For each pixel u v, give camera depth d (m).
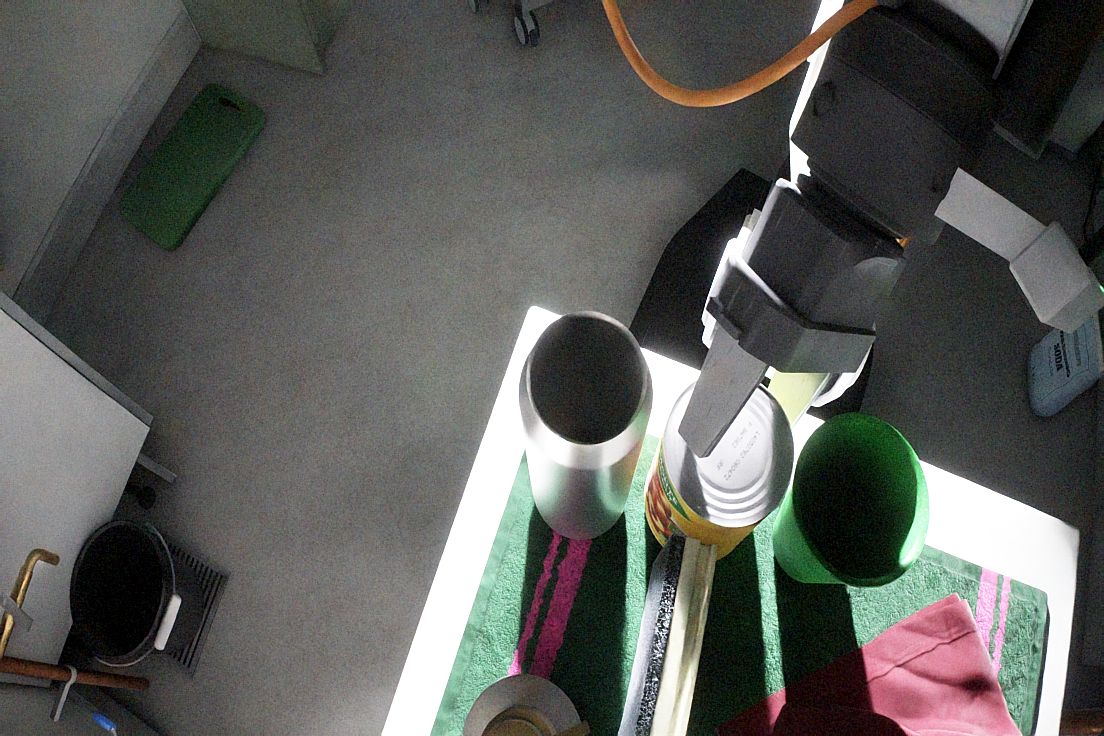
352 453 1.381
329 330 1.472
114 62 1.501
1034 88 0.262
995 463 1.356
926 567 0.447
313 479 1.363
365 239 1.546
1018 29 1.425
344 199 1.584
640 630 0.439
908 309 1.478
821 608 0.441
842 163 0.295
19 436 0.913
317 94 1.696
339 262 1.528
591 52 1.726
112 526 1.126
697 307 1.292
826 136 0.301
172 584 1.127
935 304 1.482
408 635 1.263
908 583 0.444
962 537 0.458
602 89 1.683
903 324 1.466
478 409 1.410
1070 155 1.618
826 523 0.453
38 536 0.992
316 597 1.285
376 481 1.362
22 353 0.887
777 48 1.735
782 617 0.439
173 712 1.204
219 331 1.475
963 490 0.469
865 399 1.408
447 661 0.437
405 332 1.468
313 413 1.410
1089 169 1.624
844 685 0.421
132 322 1.487
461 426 1.398
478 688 0.428
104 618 1.145
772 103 1.670
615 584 0.449
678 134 1.635
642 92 1.679
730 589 0.446
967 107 0.269
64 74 1.359
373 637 1.261
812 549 0.351
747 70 1.707
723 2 1.791
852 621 0.437
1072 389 1.255
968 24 0.266
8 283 1.361
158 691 1.216
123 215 1.562
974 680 0.411
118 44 1.494
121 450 1.170
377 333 1.468
